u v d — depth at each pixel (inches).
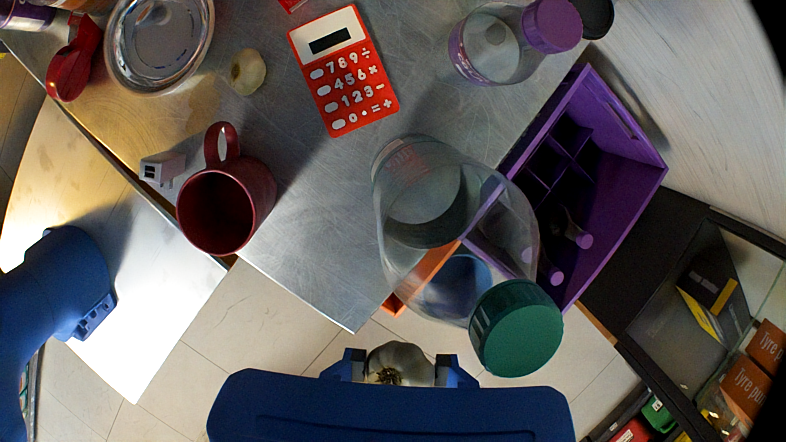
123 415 63.49
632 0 16.00
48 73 12.46
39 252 16.17
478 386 8.61
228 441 5.97
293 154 16.72
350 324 19.00
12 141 47.27
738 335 22.88
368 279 18.36
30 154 17.87
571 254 31.23
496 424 6.98
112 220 19.26
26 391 55.53
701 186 25.80
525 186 38.26
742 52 10.78
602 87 23.63
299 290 18.45
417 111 16.35
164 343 21.49
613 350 61.07
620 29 19.61
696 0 11.32
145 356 21.80
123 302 20.69
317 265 18.12
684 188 29.52
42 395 63.56
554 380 62.03
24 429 9.35
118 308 20.81
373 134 16.58
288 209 17.37
